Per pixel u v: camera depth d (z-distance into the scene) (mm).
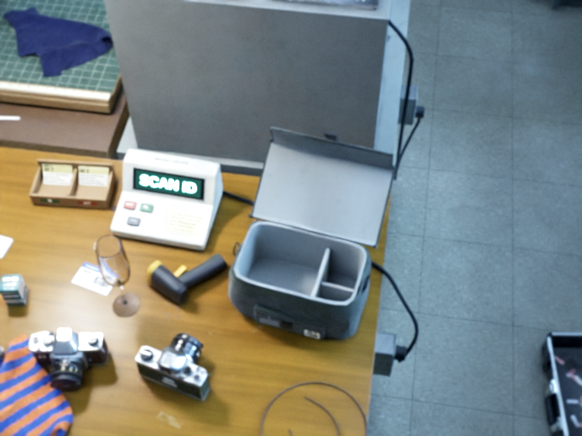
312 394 1638
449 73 3418
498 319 2747
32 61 2150
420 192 3062
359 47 1655
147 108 1901
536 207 3011
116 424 1610
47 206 1924
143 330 1729
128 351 1702
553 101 3315
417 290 2818
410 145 3196
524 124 3246
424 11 3644
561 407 2475
